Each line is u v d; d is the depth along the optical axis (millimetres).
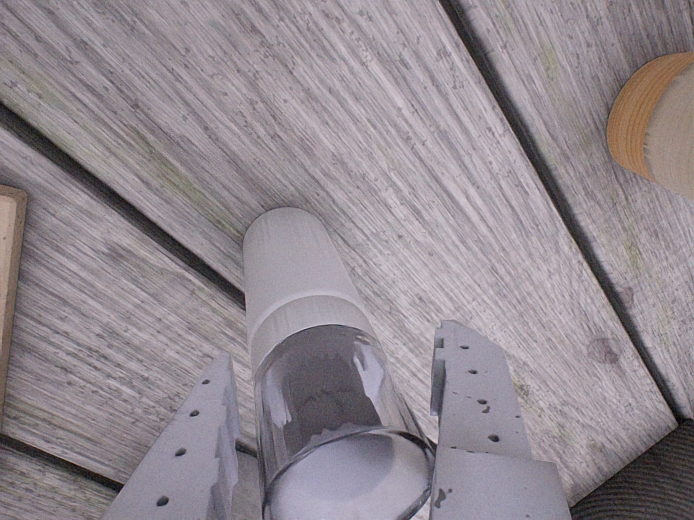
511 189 218
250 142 177
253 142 178
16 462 218
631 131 199
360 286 222
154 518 67
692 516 324
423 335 248
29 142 161
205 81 163
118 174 170
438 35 177
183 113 166
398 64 178
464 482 60
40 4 142
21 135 159
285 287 131
